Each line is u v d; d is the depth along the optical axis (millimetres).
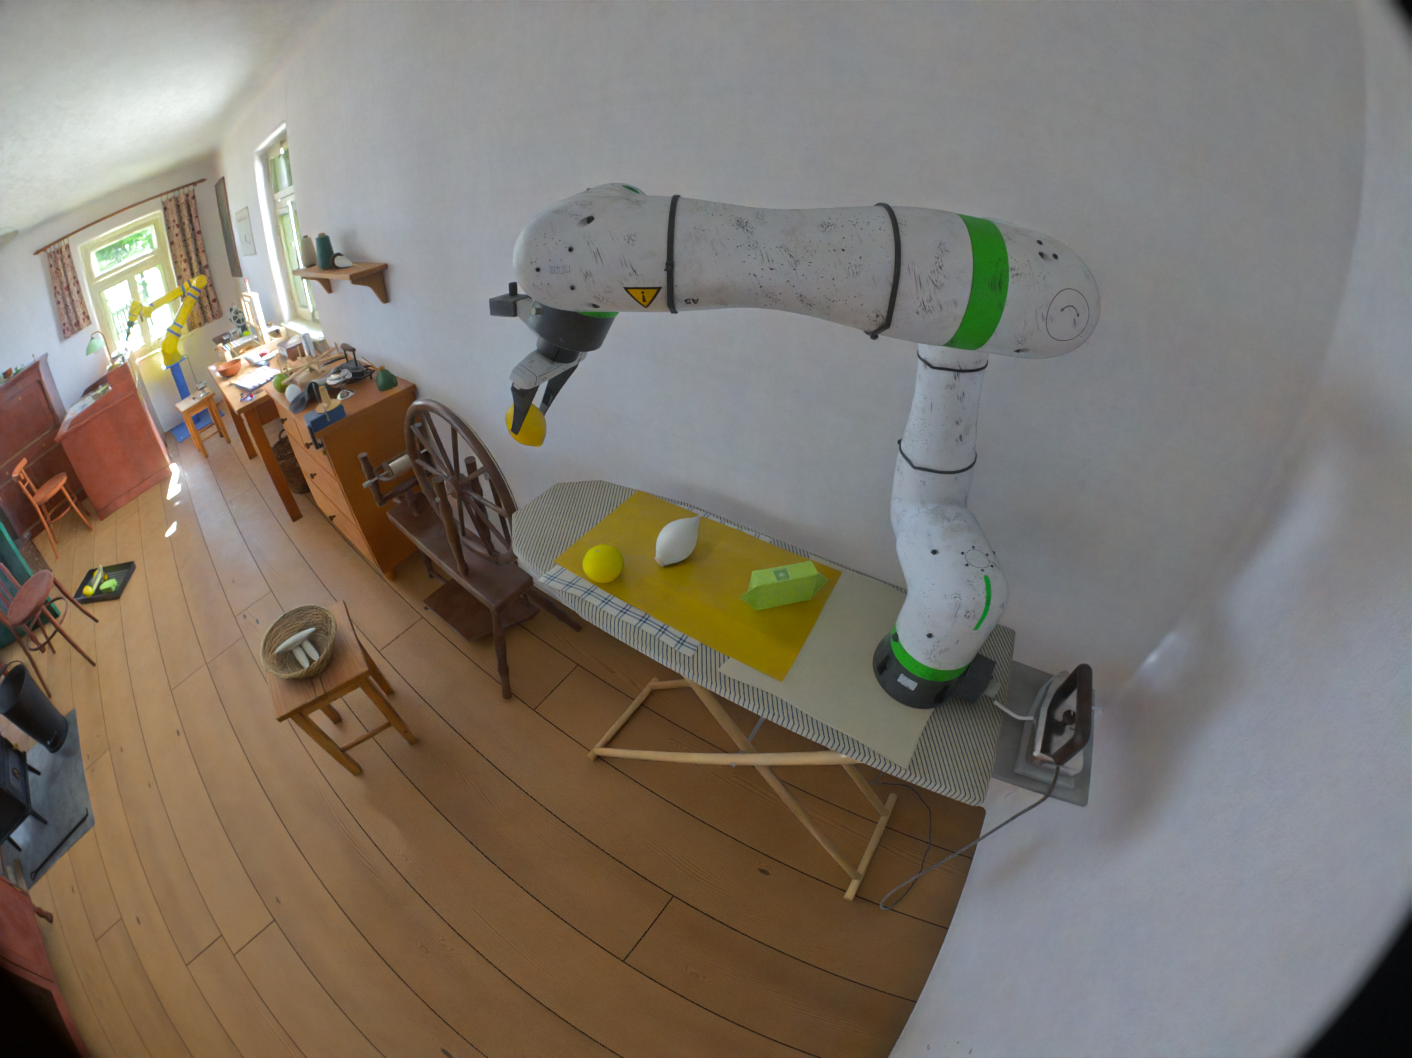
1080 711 517
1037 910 579
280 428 3062
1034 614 816
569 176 921
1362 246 188
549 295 390
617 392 1153
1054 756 524
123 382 1996
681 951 882
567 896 995
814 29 549
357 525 1703
